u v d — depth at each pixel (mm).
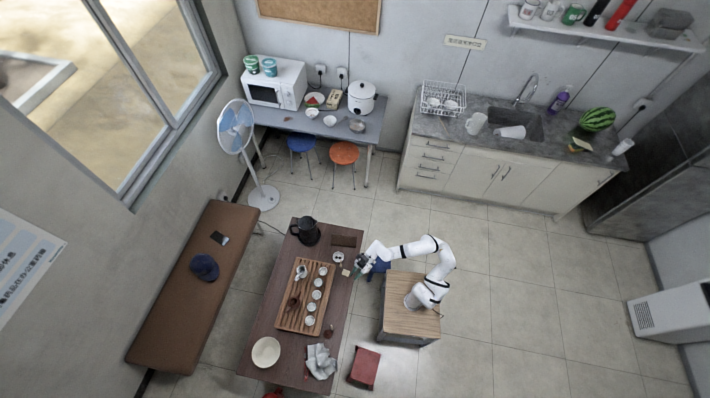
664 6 1871
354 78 2734
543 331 2512
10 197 1174
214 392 2196
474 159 2543
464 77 2521
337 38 2448
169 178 2025
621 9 1793
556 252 2892
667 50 2069
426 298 1806
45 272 1354
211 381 2231
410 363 2347
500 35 2193
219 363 2293
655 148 2385
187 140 2133
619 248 2943
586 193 2630
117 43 1574
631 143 2244
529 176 2588
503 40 2218
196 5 2041
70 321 1516
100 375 1763
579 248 2925
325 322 1983
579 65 2263
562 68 2306
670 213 2514
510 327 2517
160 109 1952
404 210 3065
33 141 1215
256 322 1965
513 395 2264
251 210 2498
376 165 3353
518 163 2484
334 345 1914
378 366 2327
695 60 2087
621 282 2763
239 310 2498
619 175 2698
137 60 1691
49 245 1344
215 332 2404
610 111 2300
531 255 2865
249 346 1891
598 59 2202
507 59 2328
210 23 2143
